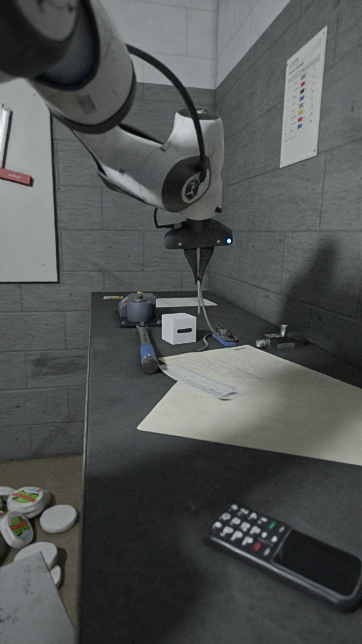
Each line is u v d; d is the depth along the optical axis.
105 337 1.119
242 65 1.589
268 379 0.812
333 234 1.017
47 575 0.566
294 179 1.205
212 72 1.924
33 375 2.057
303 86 1.133
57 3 0.265
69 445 2.179
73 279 1.996
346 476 0.488
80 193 1.918
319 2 1.049
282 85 1.263
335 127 0.995
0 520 1.534
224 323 1.327
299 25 1.151
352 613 0.310
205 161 0.614
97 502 0.432
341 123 0.971
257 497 0.446
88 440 0.561
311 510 0.426
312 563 0.343
